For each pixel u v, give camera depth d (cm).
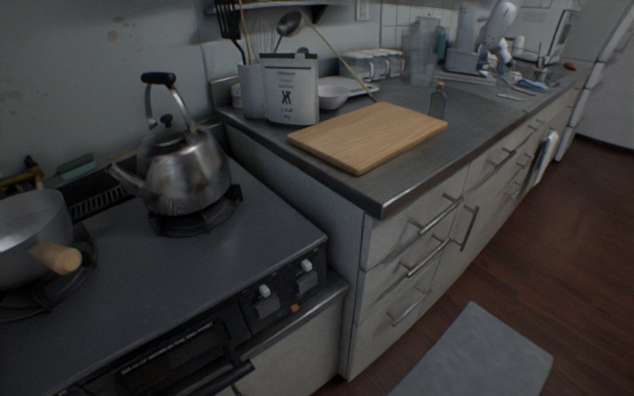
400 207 47.3
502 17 81.1
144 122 72.5
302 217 52.1
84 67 56.2
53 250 25.3
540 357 96.7
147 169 42.8
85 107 60.2
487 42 89.5
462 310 119.4
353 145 56.2
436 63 131.5
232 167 67.1
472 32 97.8
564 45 173.4
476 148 59.7
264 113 71.9
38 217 42.4
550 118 129.2
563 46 172.5
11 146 53.3
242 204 55.6
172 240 47.9
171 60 69.3
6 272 30.6
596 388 86.4
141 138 73.9
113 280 40.3
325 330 68.1
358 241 52.2
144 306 36.9
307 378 77.6
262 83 65.1
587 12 165.0
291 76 60.6
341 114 74.3
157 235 48.4
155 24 62.0
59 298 36.2
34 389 26.9
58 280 39.1
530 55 168.8
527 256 141.7
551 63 170.1
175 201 44.7
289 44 89.7
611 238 147.6
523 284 127.3
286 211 53.6
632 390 85.9
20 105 51.4
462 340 107.7
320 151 54.6
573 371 91.3
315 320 62.0
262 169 72.6
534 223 162.8
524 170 129.6
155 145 42.3
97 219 52.7
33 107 53.0
